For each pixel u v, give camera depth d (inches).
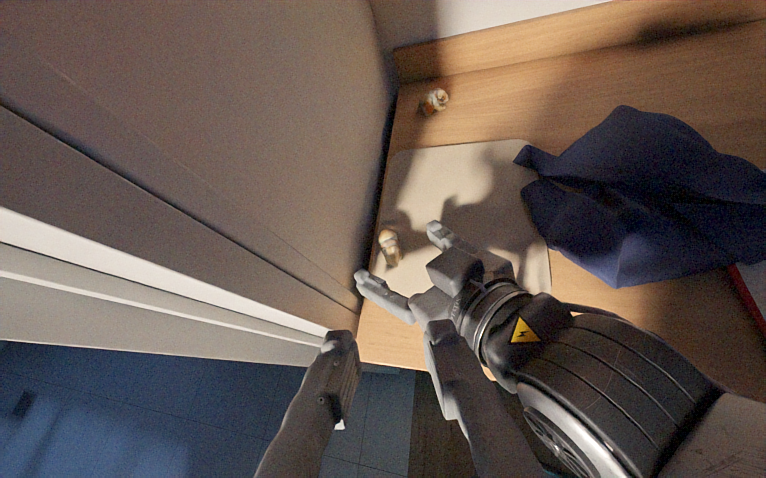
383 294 10.60
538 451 36.02
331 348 5.52
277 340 16.10
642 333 5.09
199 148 6.30
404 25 17.74
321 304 10.48
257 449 45.44
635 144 12.74
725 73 14.01
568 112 15.55
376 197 18.22
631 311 10.63
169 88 5.67
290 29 9.45
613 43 16.68
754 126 12.46
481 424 3.79
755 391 8.81
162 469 48.19
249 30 7.70
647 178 11.83
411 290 13.22
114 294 6.30
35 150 3.57
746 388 8.89
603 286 11.26
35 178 3.57
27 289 6.99
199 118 6.30
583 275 11.64
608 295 11.07
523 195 13.48
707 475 3.82
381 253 14.57
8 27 3.69
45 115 3.65
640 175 11.97
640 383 4.63
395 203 15.78
